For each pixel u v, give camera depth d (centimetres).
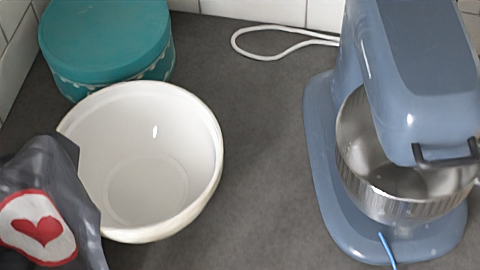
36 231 97.0
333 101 112.4
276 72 121.1
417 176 102.9
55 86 121.8
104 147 109.2
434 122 74.4
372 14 82.1
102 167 108.8
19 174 95.4
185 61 123.5
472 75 75.6
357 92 94.6
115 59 109.6
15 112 119.0
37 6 122.1
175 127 109.3
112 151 109.8
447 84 75.1
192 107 104.7
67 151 98.3
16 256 101.7
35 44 124.4
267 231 104.2
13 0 113.0
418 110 74.1
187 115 106.6
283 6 122.7
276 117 115.7
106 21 114.3
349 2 91.3
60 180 92.9
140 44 111.1
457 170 98.1
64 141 98.7
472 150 75.7
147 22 113.8
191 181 107.2
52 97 120.4
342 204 101.9
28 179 96.1
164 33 112.7
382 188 102.1
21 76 121.0
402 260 97.7
